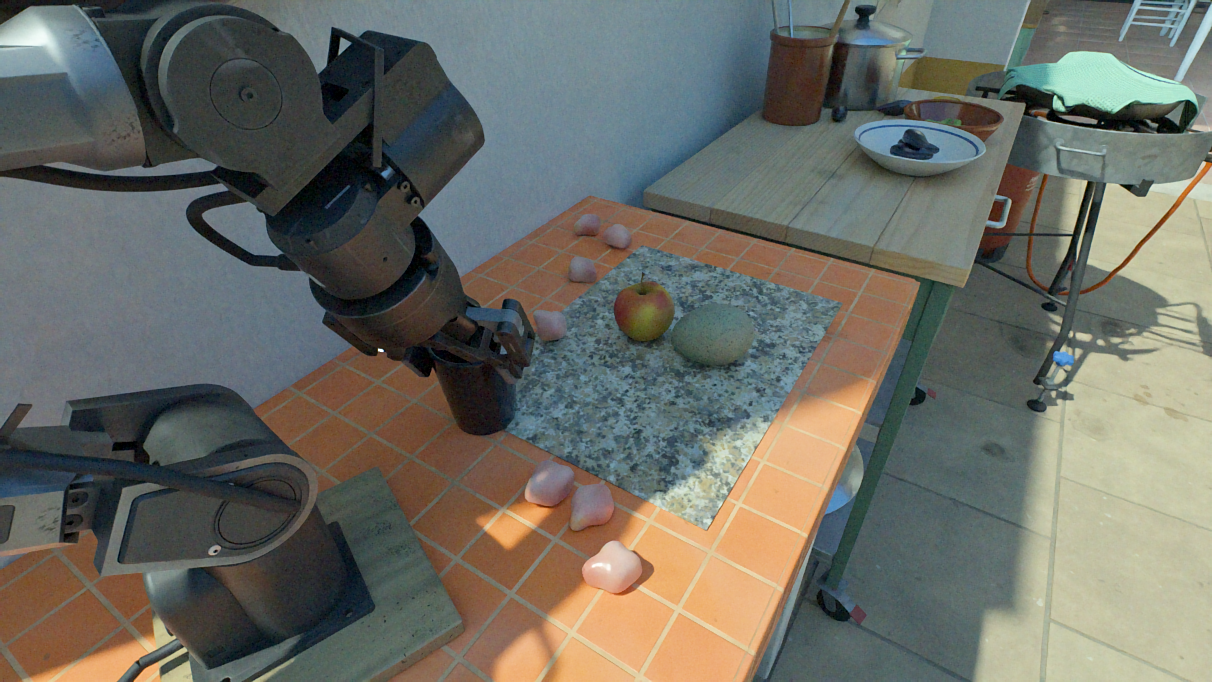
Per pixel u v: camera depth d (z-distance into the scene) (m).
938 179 0.976
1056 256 2.462
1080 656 1.211
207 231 0.331
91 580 0.422
